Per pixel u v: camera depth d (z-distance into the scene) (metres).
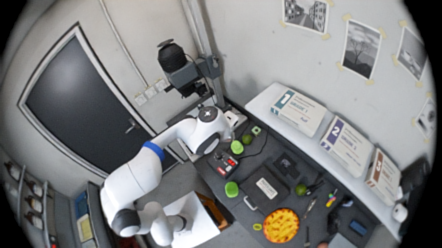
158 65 0.975
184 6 0.772
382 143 0.227
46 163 0.525
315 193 0.599
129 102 1.060
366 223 0.277
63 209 0.594
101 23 0.516
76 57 0.541
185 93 0.828
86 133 0.856
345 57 0.264
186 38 0.982
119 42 0.683
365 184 0.216
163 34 0.852
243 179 0.799
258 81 0.747
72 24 0.361
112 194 0.253
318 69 0.390
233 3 0.485
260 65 0.650
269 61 0.582
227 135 0.544
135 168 0.311
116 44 0.676
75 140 0.790
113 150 1.134
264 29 0.476
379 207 0.129
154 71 0.982
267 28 0.461
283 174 0.742
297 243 0.443
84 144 0.875
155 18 0.739
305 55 0.403
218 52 0.879
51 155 0.569
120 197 0.263
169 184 1.725
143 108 1.090
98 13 0.456
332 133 0.342
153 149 0.386
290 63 0.489
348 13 0.160
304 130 0.403
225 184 0.805
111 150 1.117
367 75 0.217
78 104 0.709
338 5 0.171
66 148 0.714
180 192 1.621
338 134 0.331
